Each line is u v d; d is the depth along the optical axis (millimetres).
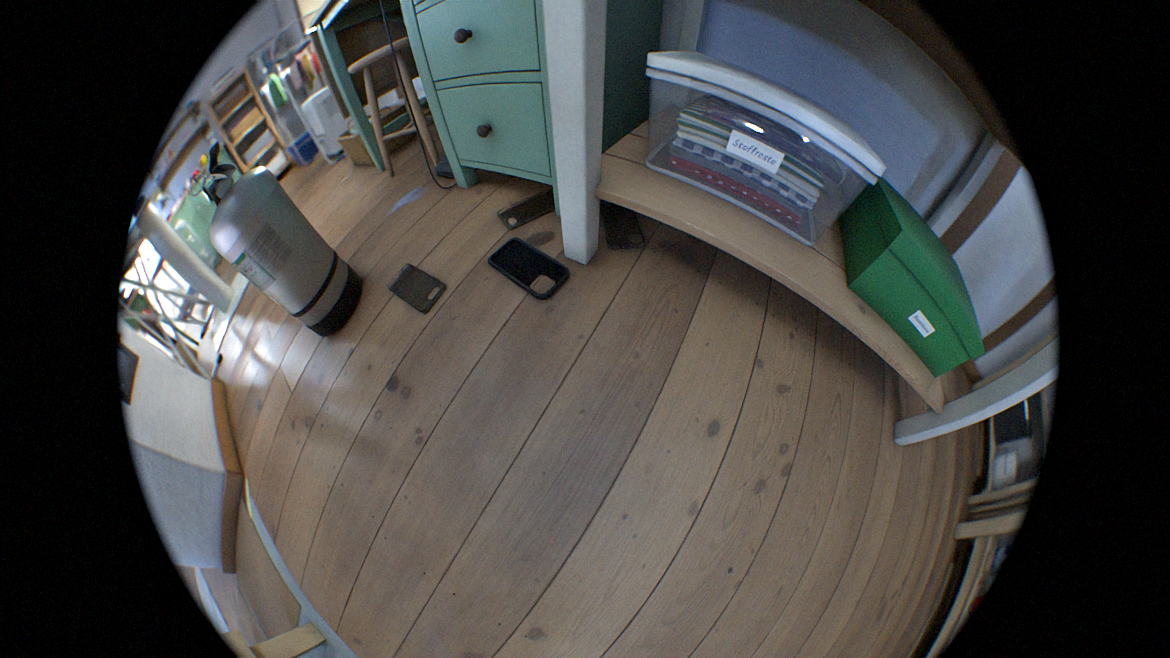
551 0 121
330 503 302
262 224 191
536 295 467
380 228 589
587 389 412
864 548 246
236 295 532
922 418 263
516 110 363
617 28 298
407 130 561
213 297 389
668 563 300
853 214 323
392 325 459
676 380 417
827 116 211
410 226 580
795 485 334
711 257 525
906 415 356
